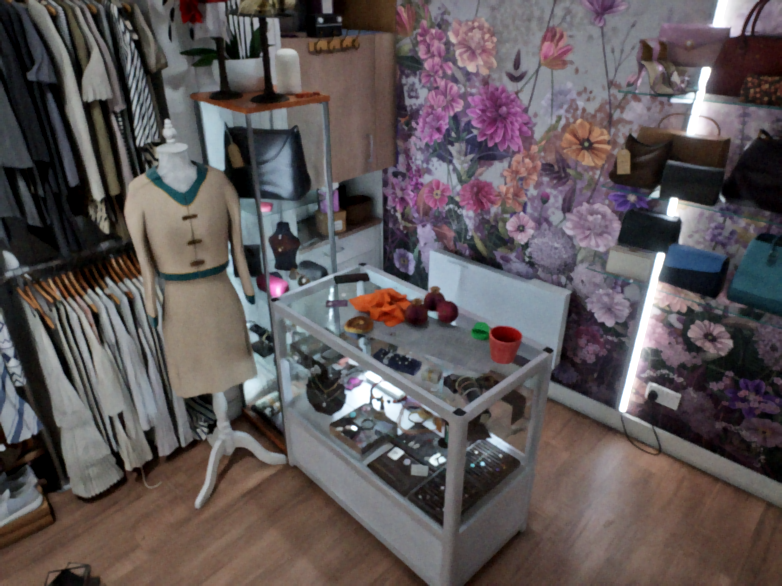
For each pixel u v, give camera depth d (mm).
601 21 2296
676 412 2682
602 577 2209
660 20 2153
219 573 2239
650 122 2306
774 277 1995
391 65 3054
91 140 2055
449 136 3008
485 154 2895
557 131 2589
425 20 2856
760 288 2033
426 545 2067
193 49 2175
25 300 2184
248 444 2655
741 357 2390
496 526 2177
